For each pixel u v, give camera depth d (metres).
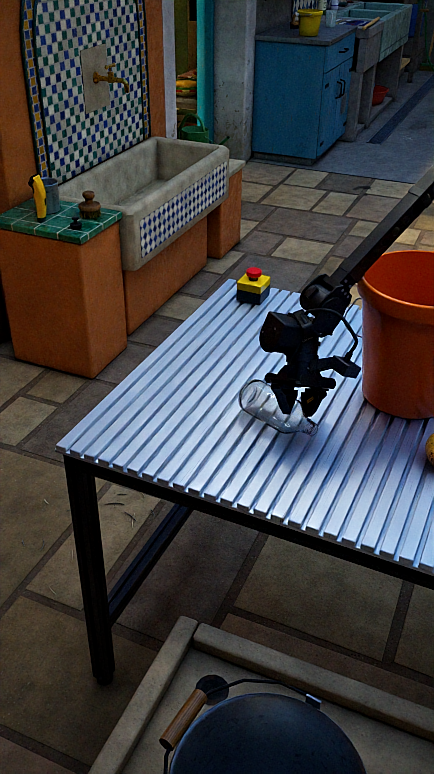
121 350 3.140
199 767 1.015
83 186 3.182
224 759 1.051
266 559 2.180
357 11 6.293
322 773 1.025
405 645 1.936
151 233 3.030
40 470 2.507
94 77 3.142
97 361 2.969
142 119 3.607
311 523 1.242
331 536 1.225
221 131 5.321
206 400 1.542
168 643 1.321
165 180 3.784
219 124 5.300
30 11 2.699
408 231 4.331
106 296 2.914
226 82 5.124
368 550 1.205
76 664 1.879
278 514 1.260
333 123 5.433
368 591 2.084
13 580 2.106
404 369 1.414
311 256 4.019
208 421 1.480
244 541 2.239
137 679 1.845
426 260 1.522
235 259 3.976
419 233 4.311
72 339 2.900
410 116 6.576
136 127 3.574
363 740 1.211
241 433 1.451
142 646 1.926
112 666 1.821
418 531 1.230
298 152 5.323
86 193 2.736
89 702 1.792
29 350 3.033
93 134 3.247
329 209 4.625
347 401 1.546
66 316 2.850
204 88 5.158
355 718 1.243
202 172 3.360
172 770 0.931
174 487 1.330
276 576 2.126
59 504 2.368
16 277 2.852
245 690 1.284
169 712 1.248
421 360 1.390
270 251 4.081
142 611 2.018
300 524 1.242
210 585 2.095
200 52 5.041
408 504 1.284
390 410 1.491
